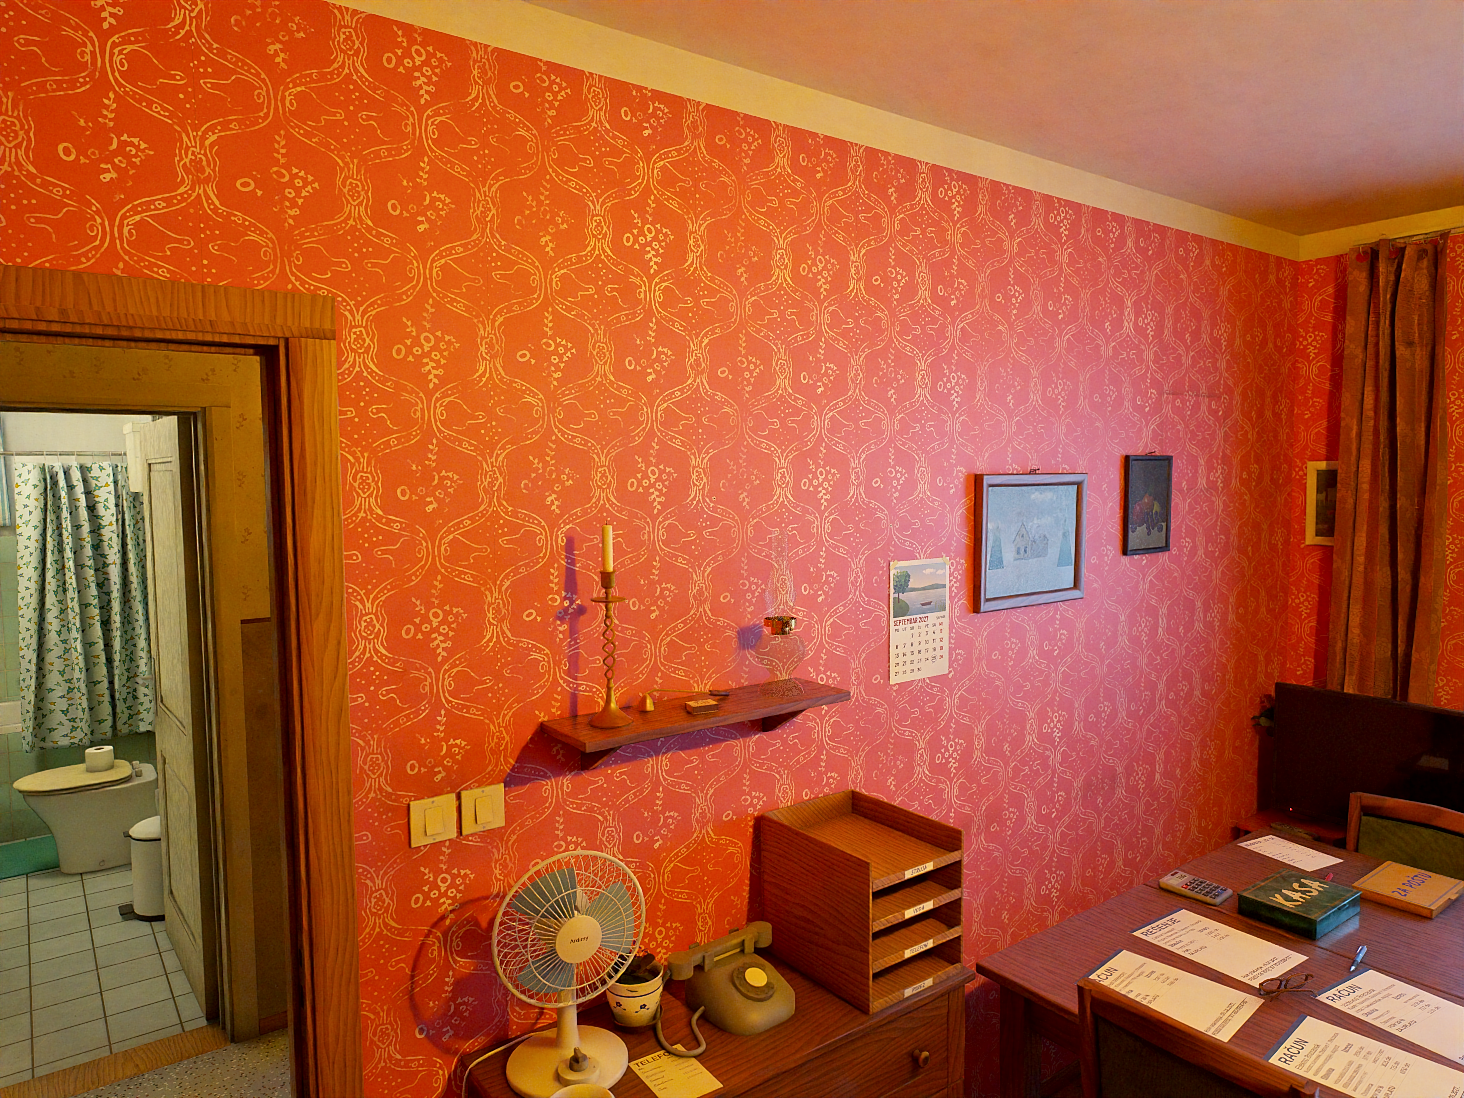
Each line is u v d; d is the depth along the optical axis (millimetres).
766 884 2096
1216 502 3244
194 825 3210
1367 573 3204
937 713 2462
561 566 1813
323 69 1524
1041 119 2313
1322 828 3275
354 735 1602
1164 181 2822
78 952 3726
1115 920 2277
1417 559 3170
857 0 1720
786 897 2042
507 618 1753
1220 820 3369
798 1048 1750
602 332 1840
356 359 1575
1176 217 3012
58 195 1330
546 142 1753
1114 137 2443
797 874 2009
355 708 1601
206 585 3057
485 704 1736
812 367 2156
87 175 1349
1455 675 3187
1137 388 2929
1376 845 2698
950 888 2022
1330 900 2261
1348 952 2118
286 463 1518
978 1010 2620
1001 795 2634
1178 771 3184
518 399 1745
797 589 2162
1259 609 3463
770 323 2079
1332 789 3165
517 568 1760
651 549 1929
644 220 1882
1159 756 3109
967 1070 2605
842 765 2272
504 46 1697
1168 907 2342
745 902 2117
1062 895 2827
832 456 2205
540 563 1787
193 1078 2939
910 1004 1896
